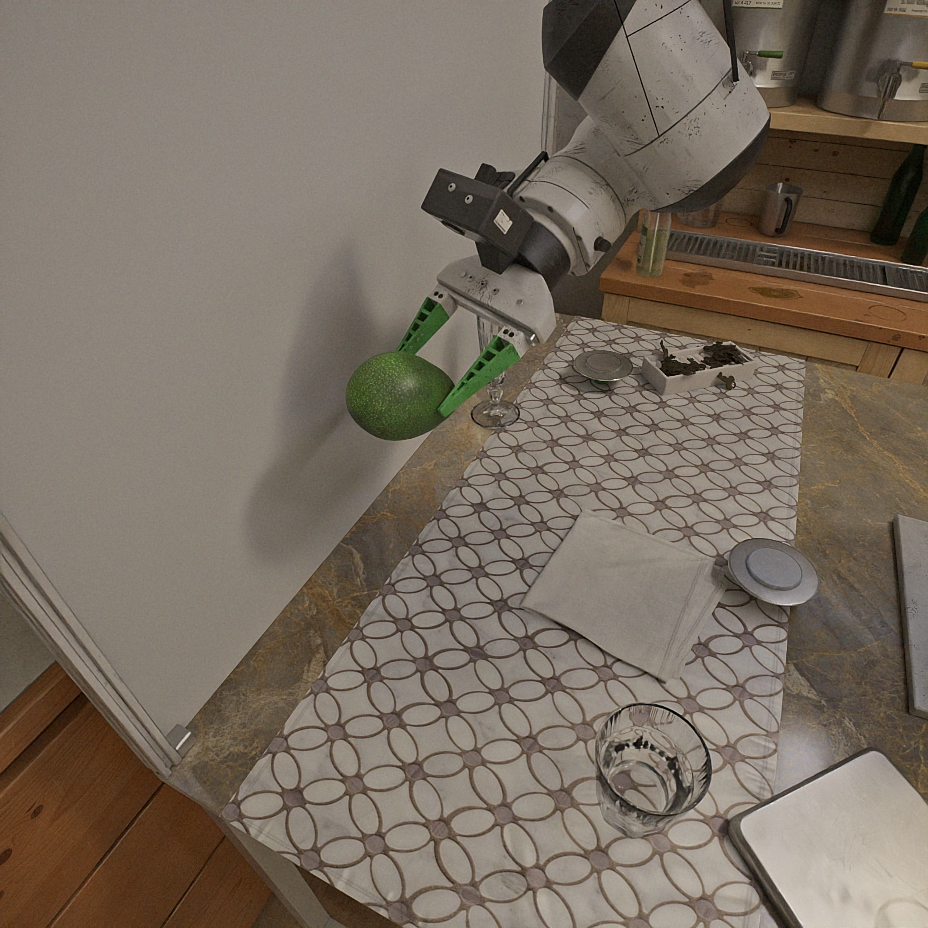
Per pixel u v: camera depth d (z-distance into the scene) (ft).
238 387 1.636
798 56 4.066
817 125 4.081
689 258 4.572
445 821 1.588
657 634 2.002
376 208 1.998
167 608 1.607
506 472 2.676
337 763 1.714
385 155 1.961
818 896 1.379
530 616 2.089
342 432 2.184
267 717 1.827
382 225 2.058
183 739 1.717
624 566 2.231
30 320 1.084
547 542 2.351
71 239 1.112
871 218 5.036
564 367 3.344
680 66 1.215
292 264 1.700
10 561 1.117
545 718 1.804
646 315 4.479
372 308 2.144
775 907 1.399
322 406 2.025
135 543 1.450
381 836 1.563
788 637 1.995
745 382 3.191
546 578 2.176
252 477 1.791
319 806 1.623
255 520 1.858
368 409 1.465
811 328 3.982
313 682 1.916
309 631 2.065
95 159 1.110
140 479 1.415
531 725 1.789
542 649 1.988
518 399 3.112
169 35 1.170
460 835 1.561
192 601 1.691
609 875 1.478
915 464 2.653
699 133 1.279
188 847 2.527
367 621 2.089
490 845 1.540
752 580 2.048
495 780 1.668
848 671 1.889
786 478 2.600
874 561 2.233
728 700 1.828
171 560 1.576
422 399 1.494
